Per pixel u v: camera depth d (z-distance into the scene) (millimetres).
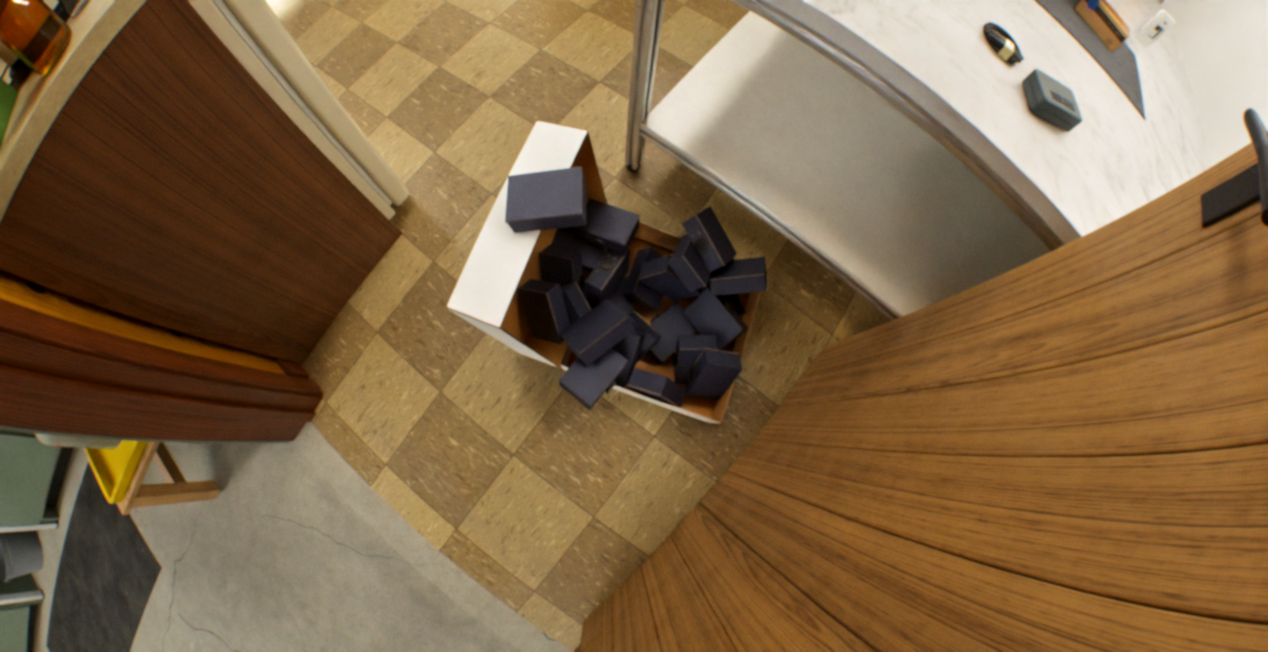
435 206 1153
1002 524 249
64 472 861
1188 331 162
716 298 999
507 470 999
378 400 1026
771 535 579
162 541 871
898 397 560
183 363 571
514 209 689
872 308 1118
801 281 1130
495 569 939
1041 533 207
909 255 911
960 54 468
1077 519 185
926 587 272
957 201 953
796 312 1109
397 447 1000
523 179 704
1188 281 177
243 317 765
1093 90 489
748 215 1170
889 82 485
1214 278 148
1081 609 137
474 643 888
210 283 643
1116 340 238
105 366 396
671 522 980
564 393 1047
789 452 768
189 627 806
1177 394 152
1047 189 422
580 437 1023
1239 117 379
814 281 1131
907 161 973
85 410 374
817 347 1089
